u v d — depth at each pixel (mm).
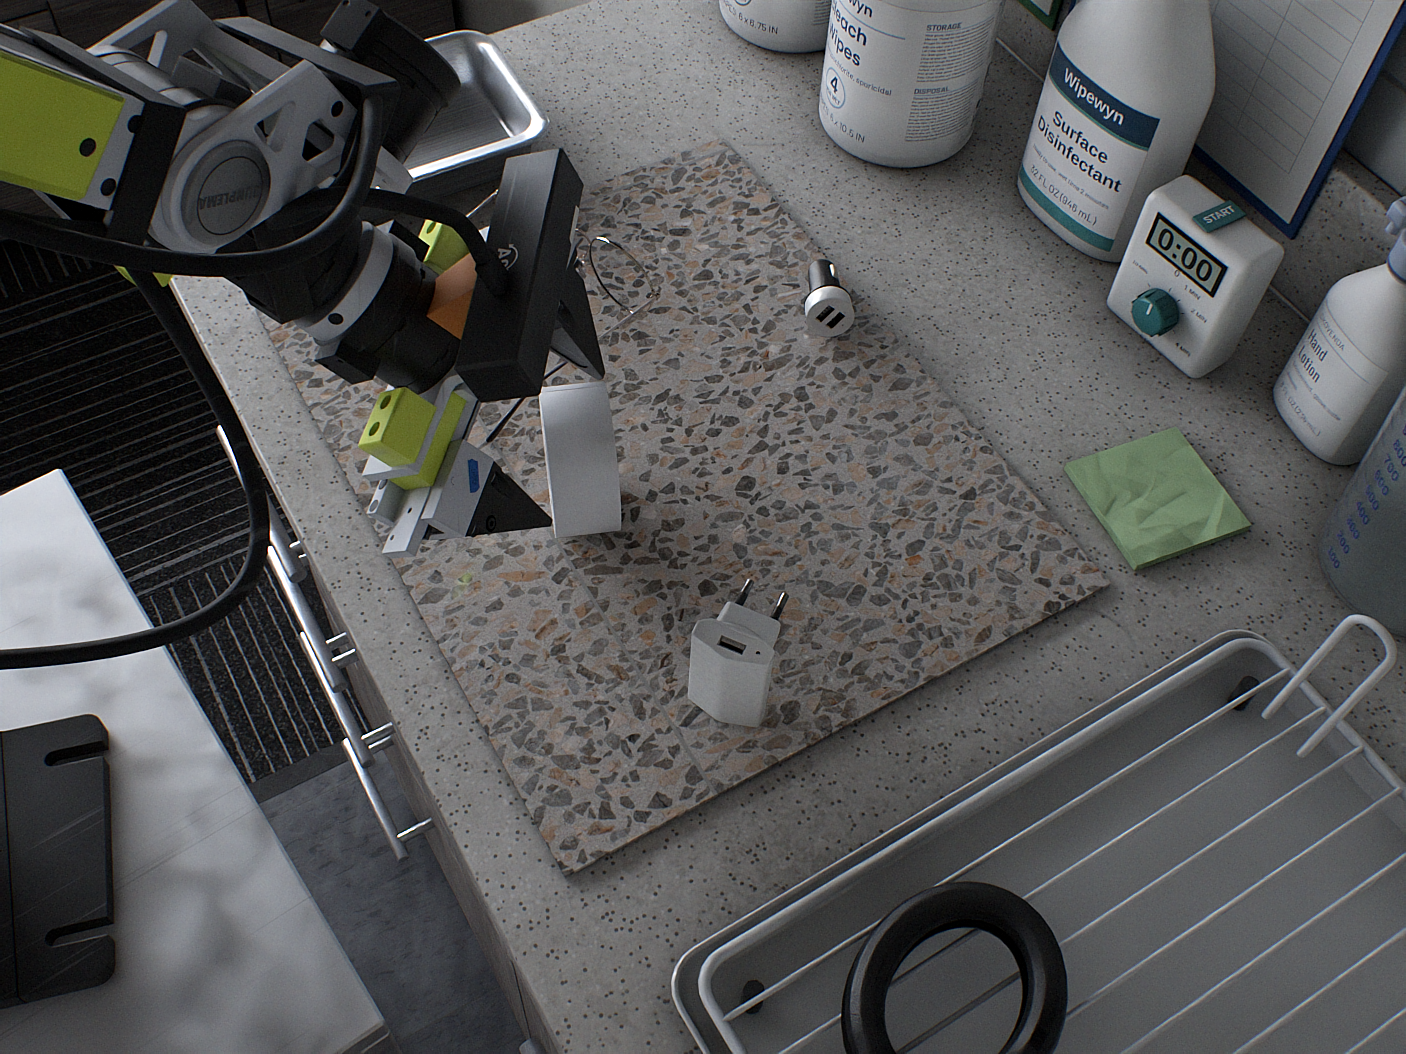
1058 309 891
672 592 757
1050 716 725
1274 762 709
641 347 858
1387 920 664
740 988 637
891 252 916
